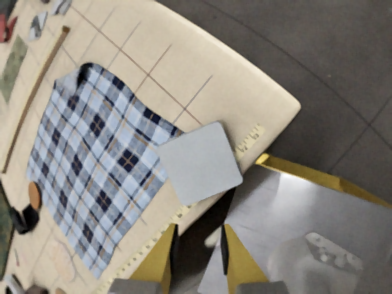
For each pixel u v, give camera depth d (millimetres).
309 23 1011
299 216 419
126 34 404
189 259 1309
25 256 617
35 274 592
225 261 112
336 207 387
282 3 1066
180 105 353
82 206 454
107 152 418
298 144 1058
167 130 360
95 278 448
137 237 390
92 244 442
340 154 967
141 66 386
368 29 873
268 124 297
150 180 375
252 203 461
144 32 385
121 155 402
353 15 902
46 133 517
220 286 488
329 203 393
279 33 1084
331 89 981
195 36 342
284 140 1088
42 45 550
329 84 985
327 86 989
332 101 981
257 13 1130
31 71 572
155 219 373
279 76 1093
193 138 301
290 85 1071
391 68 834
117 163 407
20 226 494
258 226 455
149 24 381
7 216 636
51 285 547
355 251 363
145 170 380
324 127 1001
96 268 442
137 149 387
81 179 453
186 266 1318
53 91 500
